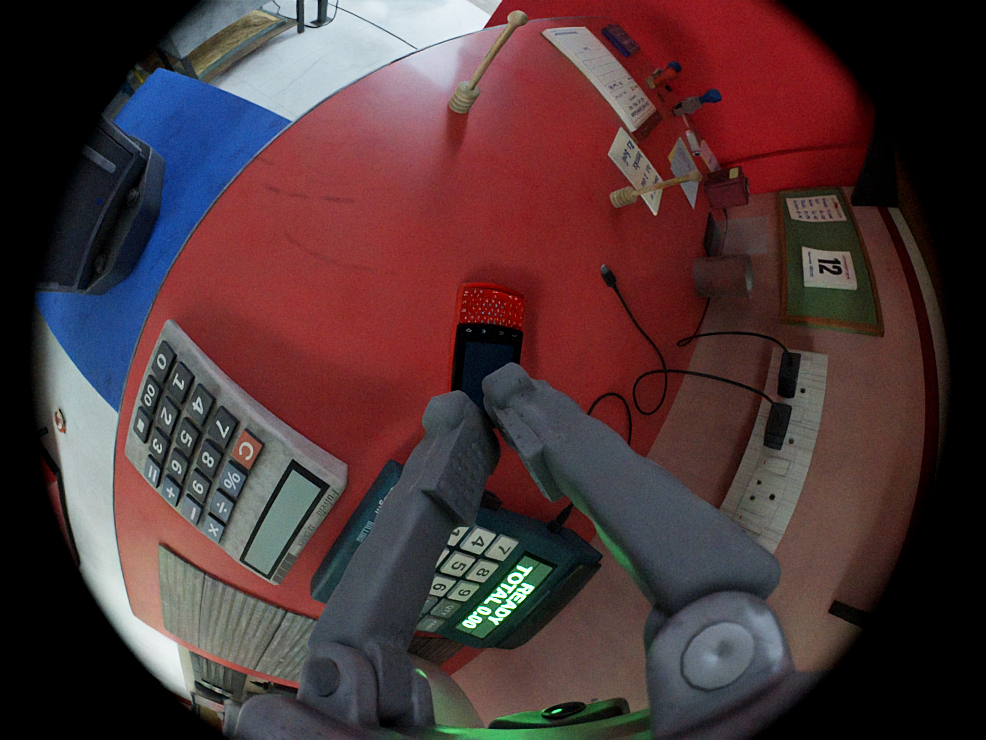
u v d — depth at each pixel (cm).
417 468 7.8
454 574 18.3
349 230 15.5
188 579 9.3
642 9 17.3
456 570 18.3
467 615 19.4
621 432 31.1
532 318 22.7
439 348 19.6
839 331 17.0
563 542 22.6
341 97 12.5
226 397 11.6
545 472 6.3
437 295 18.9
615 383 29.0
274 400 14.7
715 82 24.2
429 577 5.5
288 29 33.7
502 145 19.1
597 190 24.3
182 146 12.4
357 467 17.9
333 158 13.7
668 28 18.7
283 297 14.2
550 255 22.7
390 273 17.2
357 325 16.8
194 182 15.6
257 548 11.8
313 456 14.3
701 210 37.1
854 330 14.2
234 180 10.6
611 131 24.6
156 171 10.3
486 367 19.9
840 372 15.6
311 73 54.1
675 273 33.0
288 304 14.4
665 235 31.0
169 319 9.5
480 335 19.5
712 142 38.6
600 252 25.4
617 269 26.8
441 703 13.0
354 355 16.9
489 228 19.9
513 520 21.7
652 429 34.9
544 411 7.5
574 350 25.3
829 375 17.1
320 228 14.5
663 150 30.2
